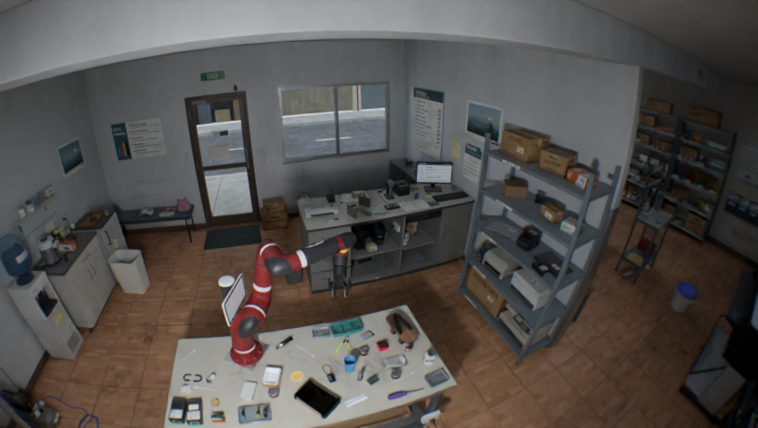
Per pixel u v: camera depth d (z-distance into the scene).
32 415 1.240
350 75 4.391
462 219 3.197
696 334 1.165
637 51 1.091
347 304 3.002
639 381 1.191
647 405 0.954
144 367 2.170
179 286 3.335
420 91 4.149
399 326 1.669
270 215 4.522
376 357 1.547
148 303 3.013
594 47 1.013
